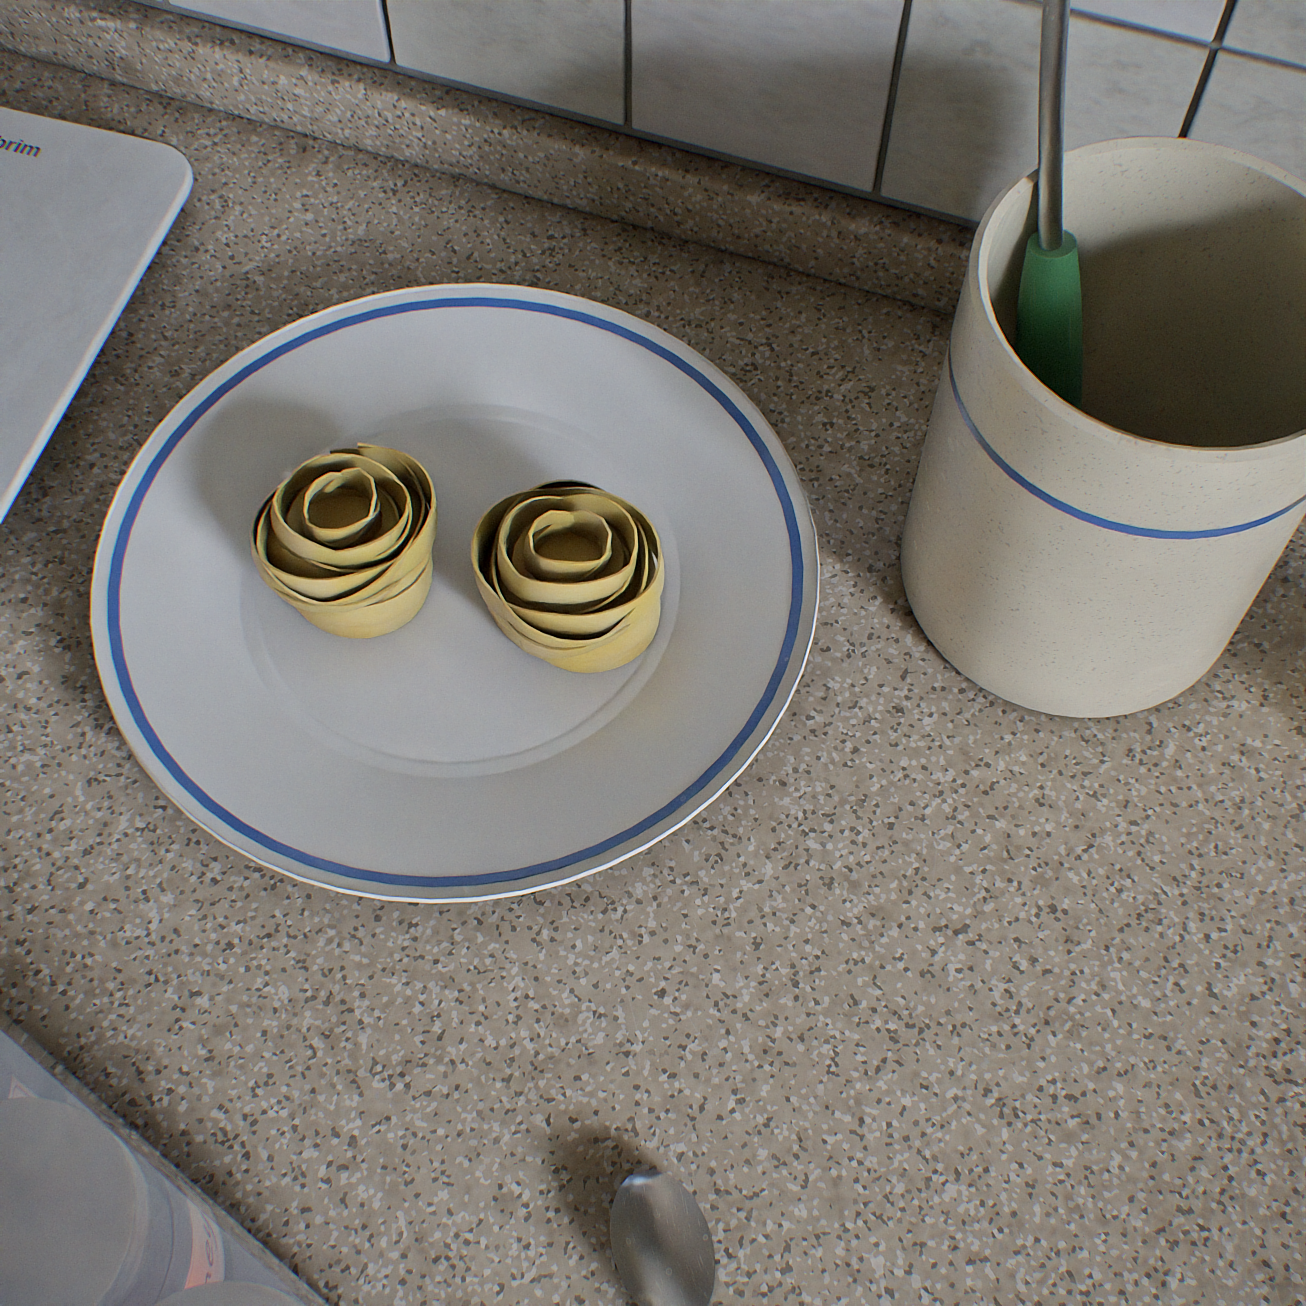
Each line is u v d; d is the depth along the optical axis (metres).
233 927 0.538
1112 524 0.477
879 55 0.586
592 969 0.532
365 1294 0.484
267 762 0.553
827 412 0.641
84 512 0.614
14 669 0.582
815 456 0.631
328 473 0.569
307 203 0.690
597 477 0.616
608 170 0.663
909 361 0.654
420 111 0.671
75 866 0.547
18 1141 0.404
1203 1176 0.503
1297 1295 0.487
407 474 0.589
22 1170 0.401
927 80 0.587
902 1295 0.486
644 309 0.665
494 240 0.682
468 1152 0.504
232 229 0.683
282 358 0.629
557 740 0.563
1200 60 0.543
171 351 0.651
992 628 0.548
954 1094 0.515
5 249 0.652
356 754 0.560
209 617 0.582
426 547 0.575
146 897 0.542
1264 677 0.587
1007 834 0.557
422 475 0.582
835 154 0.630
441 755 0.560
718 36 0.603
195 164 0.700
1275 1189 0.502
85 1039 0.519
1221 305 0.545
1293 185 0.496
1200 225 0.525
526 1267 0.488
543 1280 0.487
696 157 0.657
